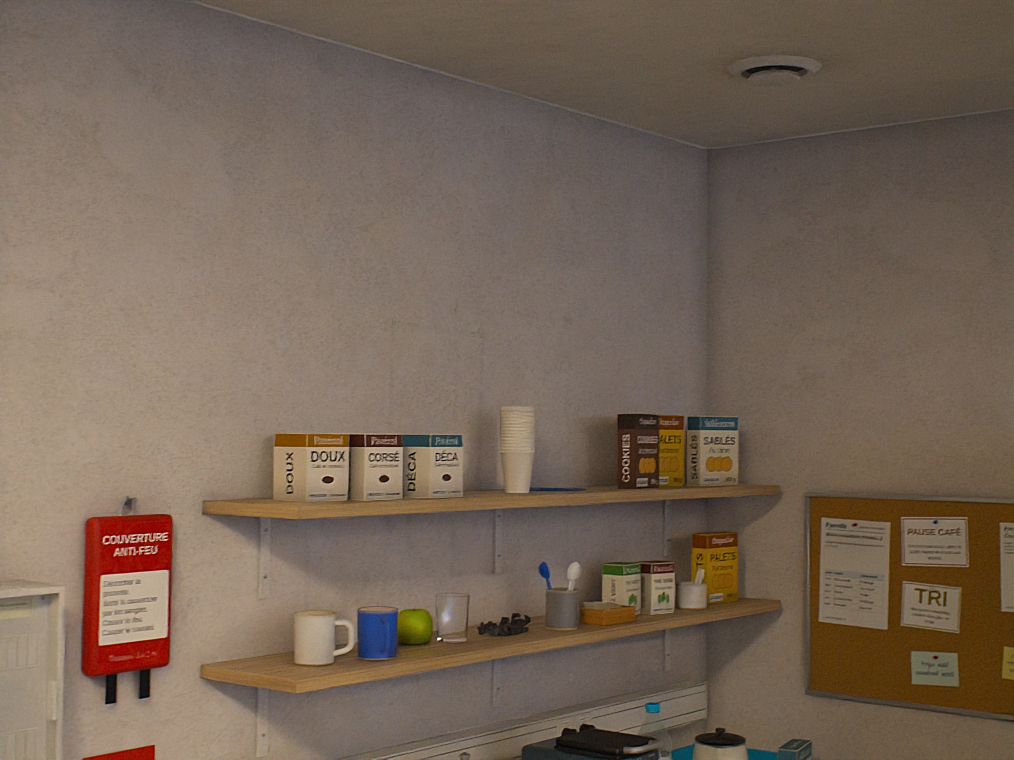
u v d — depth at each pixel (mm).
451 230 3314
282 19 2886
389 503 2772
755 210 4047
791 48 3075
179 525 2721
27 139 2492
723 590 3842
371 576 3101
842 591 3836
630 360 3842
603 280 3757
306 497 2740
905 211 3773
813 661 3883
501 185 3451
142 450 2661
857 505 3819
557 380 3603
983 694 3596
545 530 3556
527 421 3229
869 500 3799
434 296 3267
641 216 3893
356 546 3069
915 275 3751
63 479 2534
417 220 3229
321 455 2767
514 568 3464
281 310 2922
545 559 3554
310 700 2963
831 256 3899
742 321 4061
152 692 2669
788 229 3981
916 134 3762
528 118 3533
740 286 4068
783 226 3991
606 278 3767
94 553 2539
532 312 3532
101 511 2592
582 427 3677
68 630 2537
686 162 4065
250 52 2872
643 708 3772
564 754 3092
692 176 4087
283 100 2935
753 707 4001
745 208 4067
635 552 3845
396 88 3185
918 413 3734
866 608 3792
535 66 3240
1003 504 3581
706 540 3798
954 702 3641
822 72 3276
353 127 3083
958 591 3642
